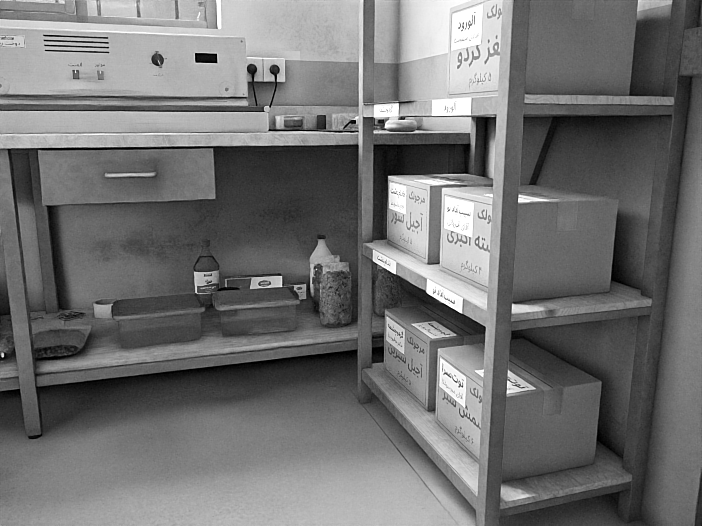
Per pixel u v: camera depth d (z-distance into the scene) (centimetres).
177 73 199.7
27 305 170.4
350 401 201.2
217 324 213.8
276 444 174.4
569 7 116.0
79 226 228.5
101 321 216.9
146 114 178.1
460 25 135.5
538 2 113.8
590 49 119.2
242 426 184.7
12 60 184.9
